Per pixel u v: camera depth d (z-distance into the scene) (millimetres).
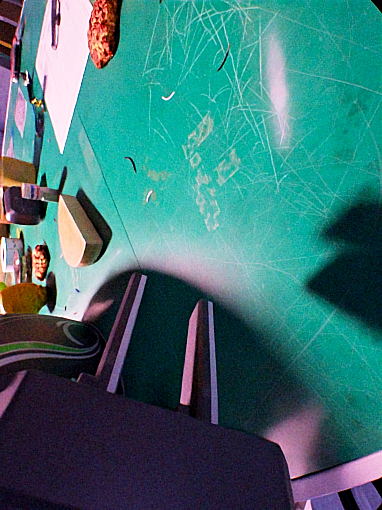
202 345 106
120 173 294
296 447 149
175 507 57
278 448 76
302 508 533
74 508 50
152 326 252
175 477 61
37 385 62
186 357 123
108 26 289
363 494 490
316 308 140
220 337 189
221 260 188
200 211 202
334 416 134
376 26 117
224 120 183
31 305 468
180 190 219
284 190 152
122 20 286
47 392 62
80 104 378
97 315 345
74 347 271
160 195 240
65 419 59
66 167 426
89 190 358
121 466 58
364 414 124
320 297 138
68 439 57
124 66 284
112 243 311
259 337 166
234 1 176
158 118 240
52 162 481
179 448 65
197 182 204
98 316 343
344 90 128
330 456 136
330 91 133
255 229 167
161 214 239
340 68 129
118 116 296
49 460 54
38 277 515
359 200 124
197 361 102
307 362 144
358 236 125
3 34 1707
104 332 331
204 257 200
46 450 54
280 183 153
